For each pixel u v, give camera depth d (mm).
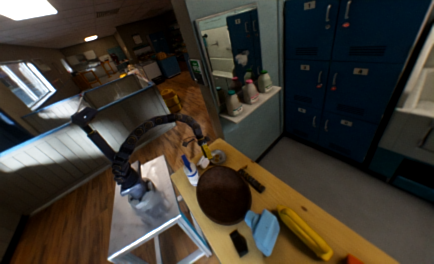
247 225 569
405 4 701
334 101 1155
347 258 421
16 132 2397
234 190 679
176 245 1155
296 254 474
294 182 1321
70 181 1889
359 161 1235
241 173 747
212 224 601
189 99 3349
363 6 804
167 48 7353
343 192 1168
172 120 736
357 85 994
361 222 1002
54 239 1440
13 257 1395
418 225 927
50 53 6375
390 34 780
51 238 1456
